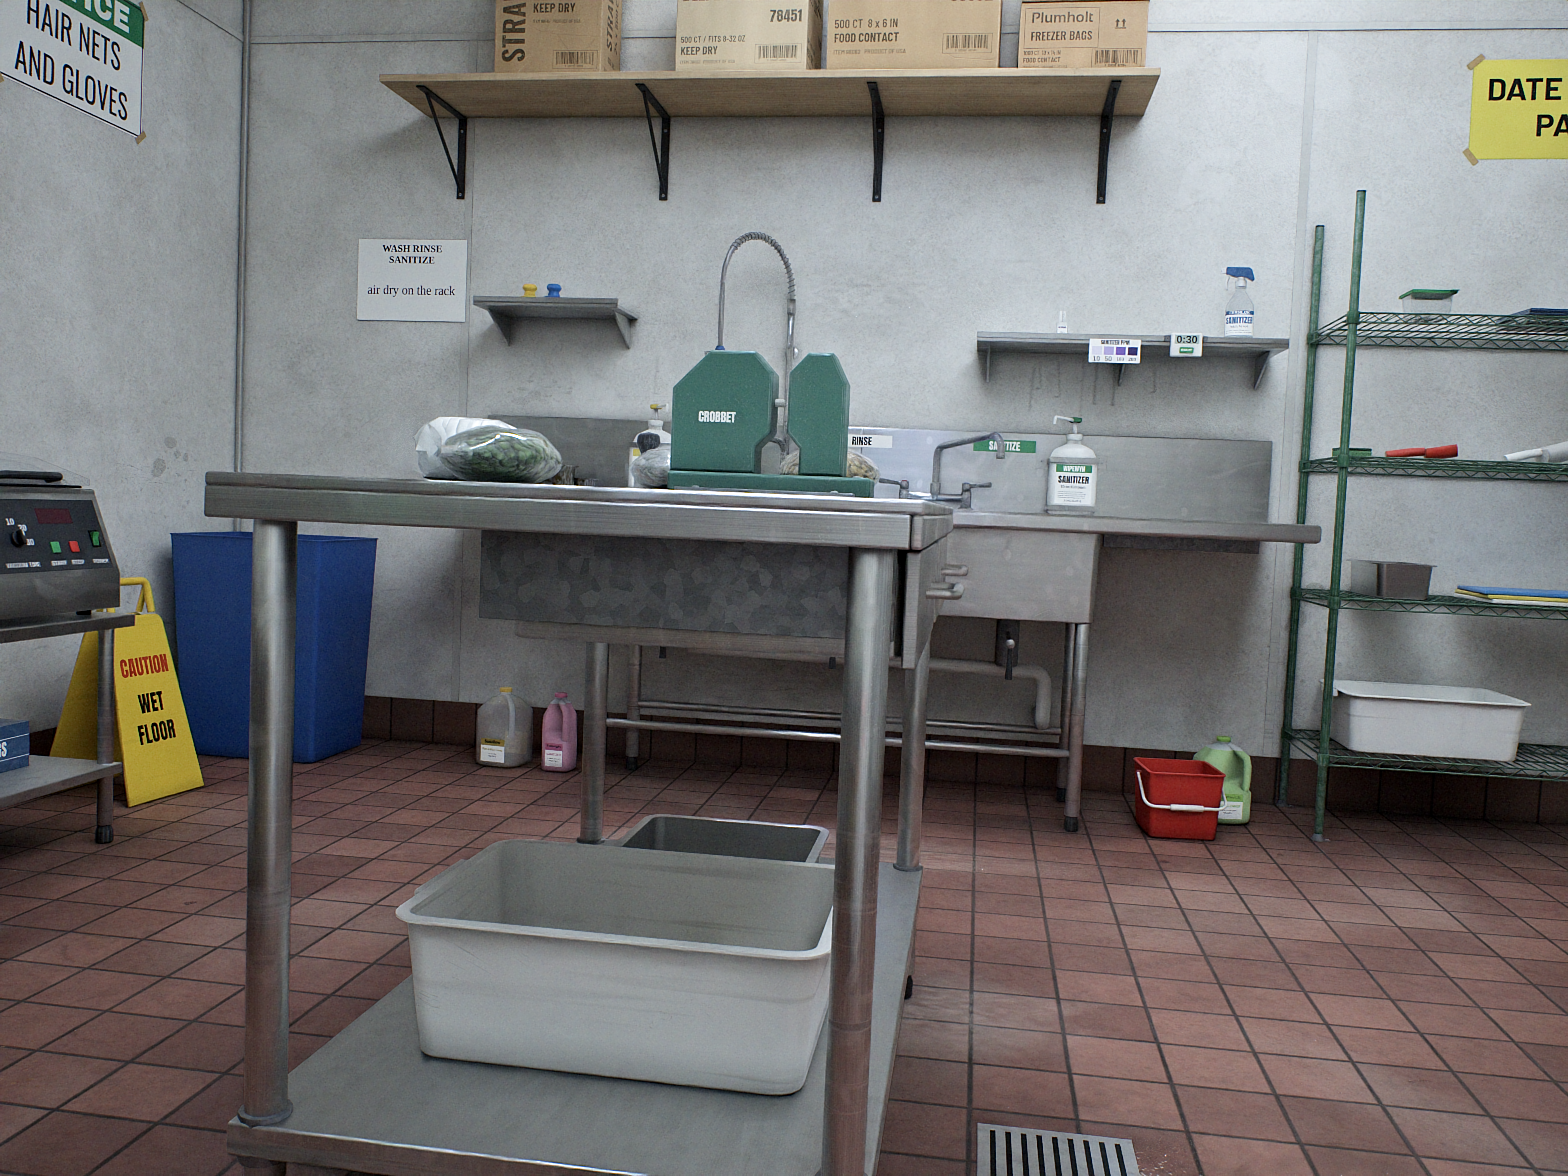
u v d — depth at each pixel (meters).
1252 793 4.075
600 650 2.361
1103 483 4.073
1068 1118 1.877
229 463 4.498
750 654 4.002
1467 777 3.974
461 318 4.386
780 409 4.242
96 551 2.992
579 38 4.016
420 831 3.310
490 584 1.309
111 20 3.778
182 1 4.096
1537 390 3.889
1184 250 4.023
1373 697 3.626
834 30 3.800
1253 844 3.542
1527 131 3.854
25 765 2.997
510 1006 1.424
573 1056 1.421
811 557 1.258
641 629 1.299
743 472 1.333
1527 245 3.872
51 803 3.425
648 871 1.728
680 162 4.249
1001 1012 2.269
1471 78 3.870
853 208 4.172
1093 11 3.738
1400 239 3.925
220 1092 1.843
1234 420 4.027
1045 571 3.546
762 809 3.711
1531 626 3.927
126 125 3.869
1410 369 3.941
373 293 4.430
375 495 1.204
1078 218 4.066
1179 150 4.009
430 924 1.412
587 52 4.016
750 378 1.324
